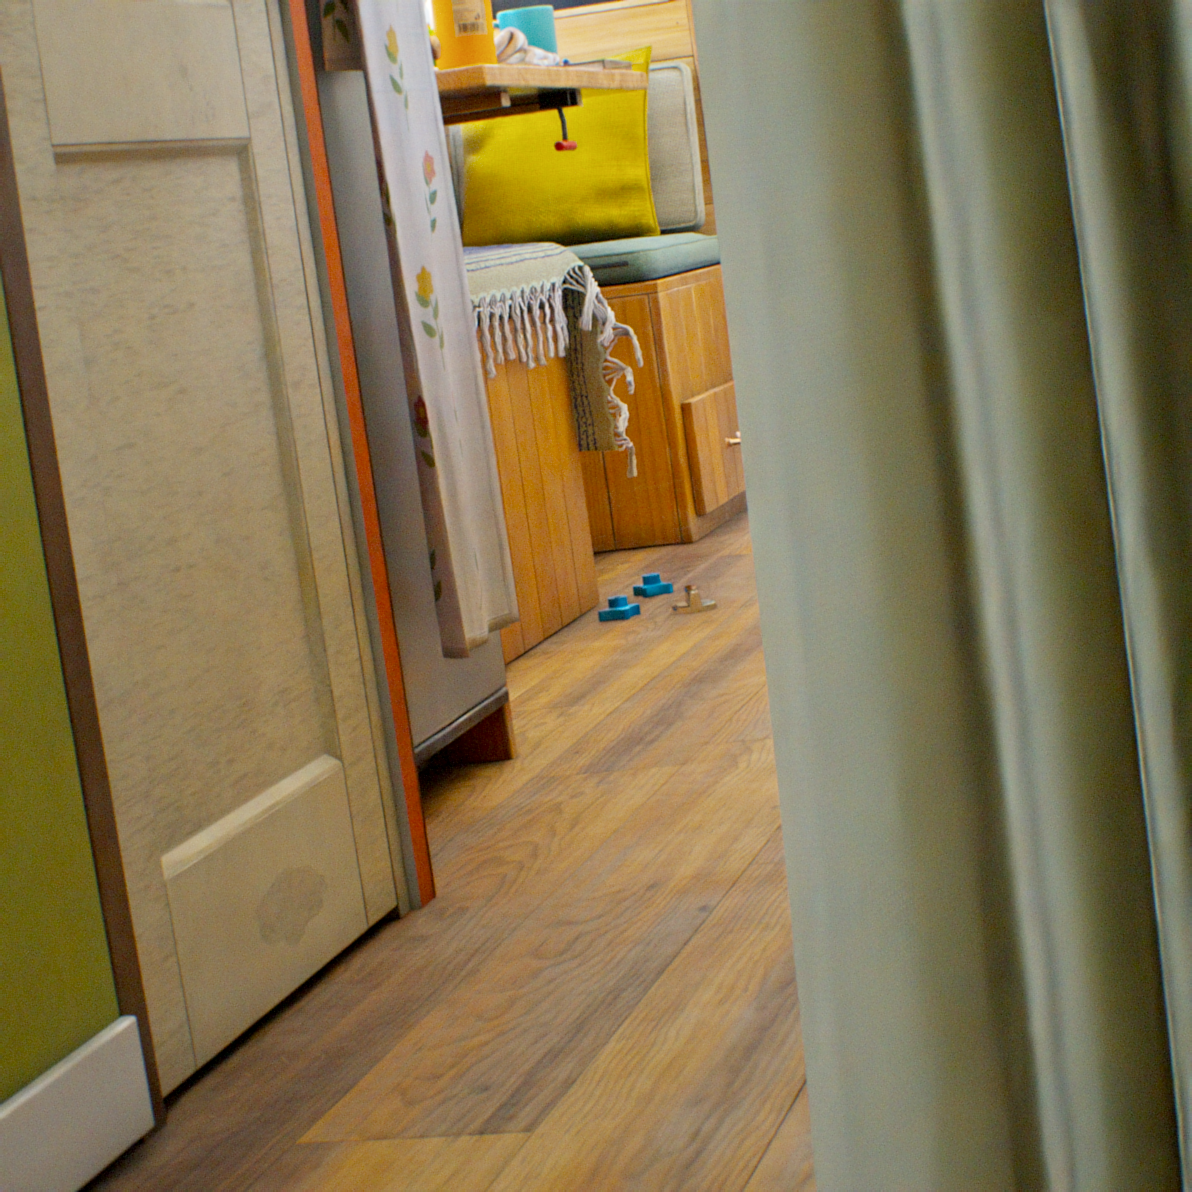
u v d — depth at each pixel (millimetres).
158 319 2098
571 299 4148
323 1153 1819
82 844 1848
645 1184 1678
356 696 2384
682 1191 1657
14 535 1802
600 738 3136
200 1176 1803
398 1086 1945
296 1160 1811
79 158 1985
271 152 2324
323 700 2327
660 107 5251
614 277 4751
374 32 2670
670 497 4781
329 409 2393
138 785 1960
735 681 3380
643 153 5160
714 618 3904
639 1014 2041
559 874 2514
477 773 3033
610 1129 1790
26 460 1829
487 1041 2025
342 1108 1911
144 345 2069
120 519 2000
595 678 3543
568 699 3417
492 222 5223
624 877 2469
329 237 2410
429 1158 1781
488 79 3963
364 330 2740
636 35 5294
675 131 5243
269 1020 2159
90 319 1985
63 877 1817
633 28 5293
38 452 1847
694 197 5234
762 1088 1830
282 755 2241
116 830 1899
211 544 2150
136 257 2070
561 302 4151
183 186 2167
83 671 1877
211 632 2133
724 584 4228
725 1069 1882
